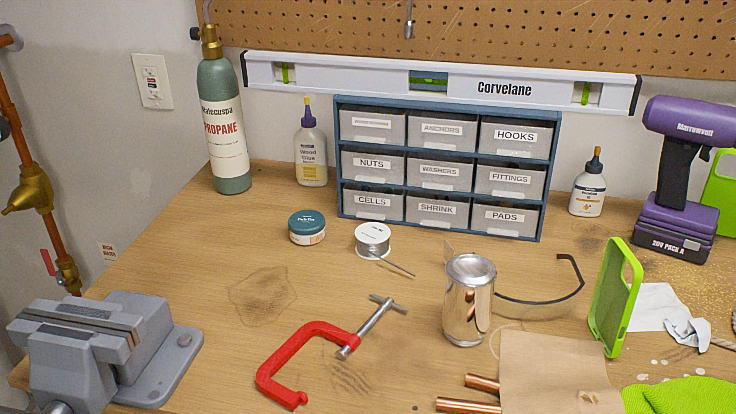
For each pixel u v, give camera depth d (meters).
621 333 0.756
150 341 0.765
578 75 0.855
